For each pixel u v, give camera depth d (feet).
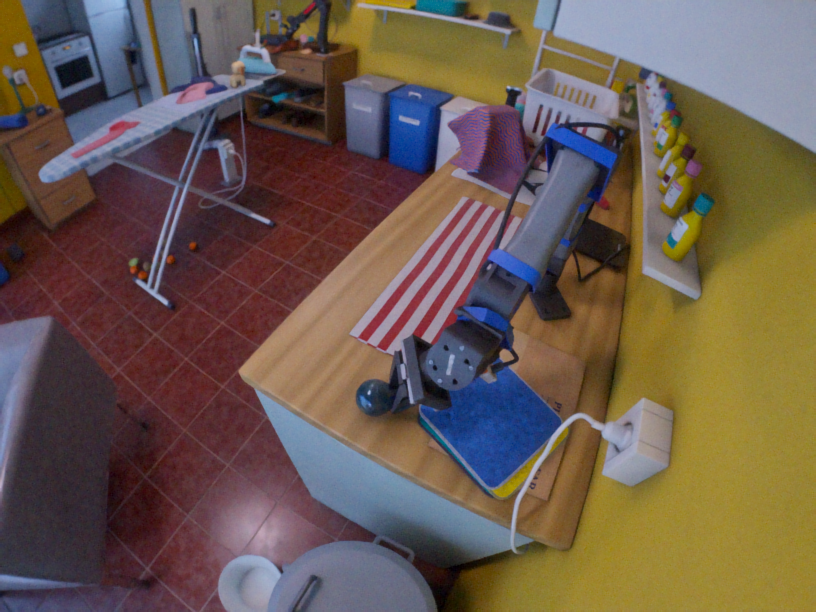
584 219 2.147
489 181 3.703
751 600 0.537
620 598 0.997
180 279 6.249
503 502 1.734
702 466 0.985
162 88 9.160
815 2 0.504
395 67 8.764
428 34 7.822
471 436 1.922
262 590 3.402
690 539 0.853
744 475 0.776
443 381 1.434
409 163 9.226
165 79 9.092
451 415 1.992
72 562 2.138
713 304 1.361
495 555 2.777
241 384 5.108
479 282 1.574
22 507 1.823
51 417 2.433
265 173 8.747
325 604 1.959
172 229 5.667
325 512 4.131
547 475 1.829
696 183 2.023
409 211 3.215
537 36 6.825
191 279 6.279
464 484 1.784
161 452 4.253
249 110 10.224
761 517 0.644
